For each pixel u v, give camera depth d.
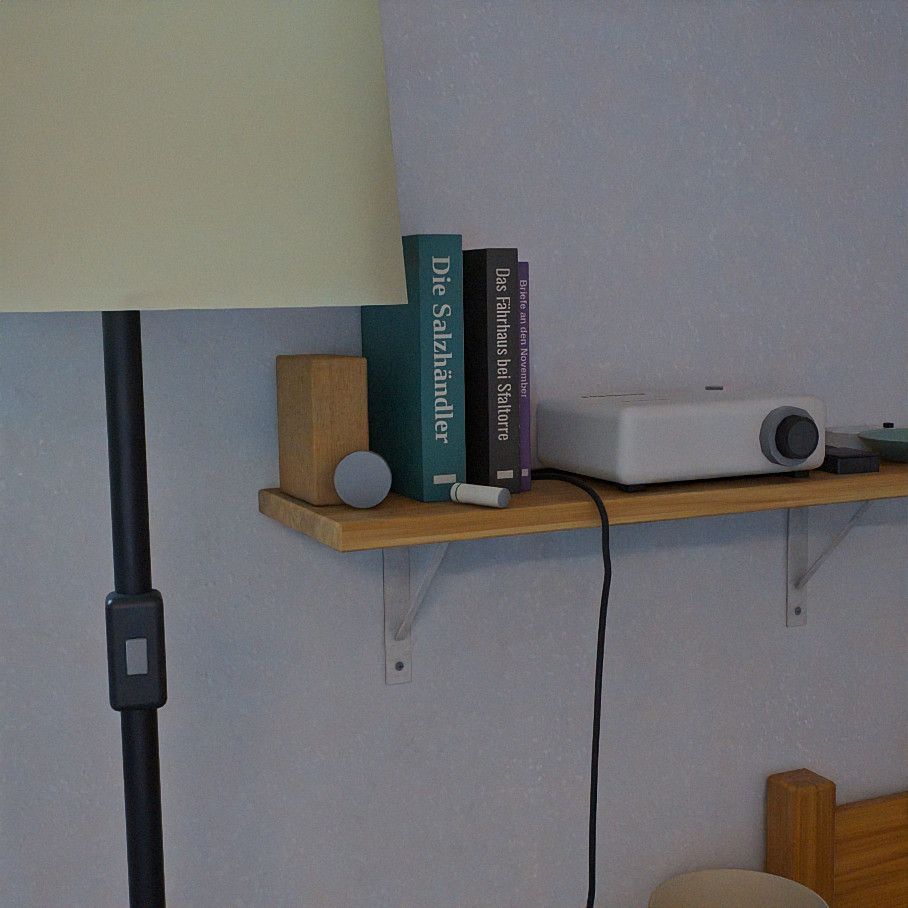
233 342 1.074
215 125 0.641
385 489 0.975
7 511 1.015
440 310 0.995
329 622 1.133
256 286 0.654
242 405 1.083
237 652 1.101
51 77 0.617
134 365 0.786
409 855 1.187
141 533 0.798
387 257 0.739
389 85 1.108
